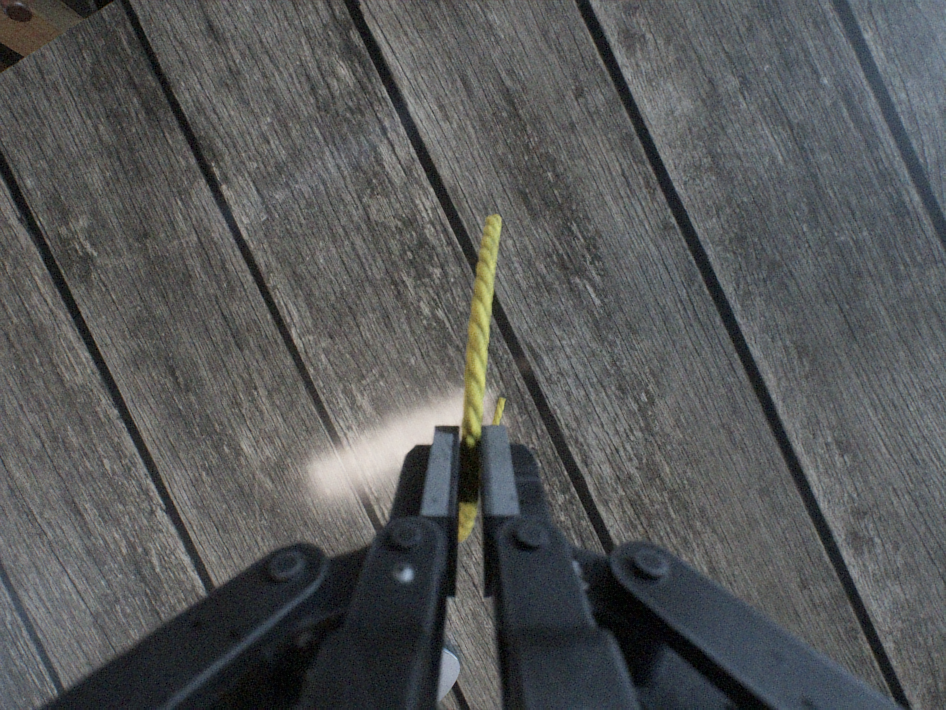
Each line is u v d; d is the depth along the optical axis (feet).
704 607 0.193
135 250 1.071
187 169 1.046
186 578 1.113
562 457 1.005
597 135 0.955
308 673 0.212
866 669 0.972
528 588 0.202
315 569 0.212
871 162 0.908
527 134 0.968
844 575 0.964
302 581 0.206
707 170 0.938
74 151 1.070
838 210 0.919
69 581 1.146
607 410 0.989
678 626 0.185
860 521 0.954
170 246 1.062
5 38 1.500
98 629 1.146
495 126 0.974
